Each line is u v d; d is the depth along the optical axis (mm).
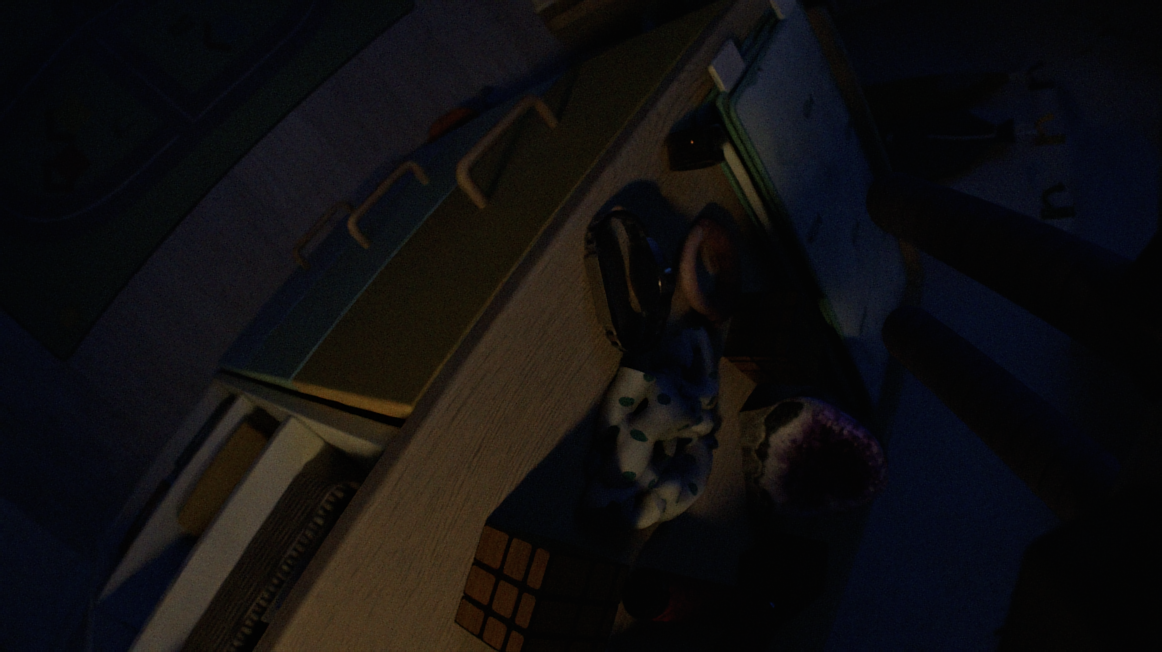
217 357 920
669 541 400
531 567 255
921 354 142
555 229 342
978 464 524
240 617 348
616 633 360
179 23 837
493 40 1353
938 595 463
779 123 442
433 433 274
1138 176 590
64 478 714
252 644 424
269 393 565
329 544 245
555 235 337
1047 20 940
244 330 864
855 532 534
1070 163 687
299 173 1029
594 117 476
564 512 332
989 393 116
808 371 433
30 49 647
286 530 399
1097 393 479
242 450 622
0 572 608
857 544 527
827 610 495
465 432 287
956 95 910
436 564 272
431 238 507
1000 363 581
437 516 274
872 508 569
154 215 834
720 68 419
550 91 675
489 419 297
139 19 783
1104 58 765
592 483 337
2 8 595
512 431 308
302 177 1033
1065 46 853
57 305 717
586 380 346
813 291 523
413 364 333
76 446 734
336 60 1067
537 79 1452
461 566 282
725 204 458
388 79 1158
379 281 515
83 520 730
